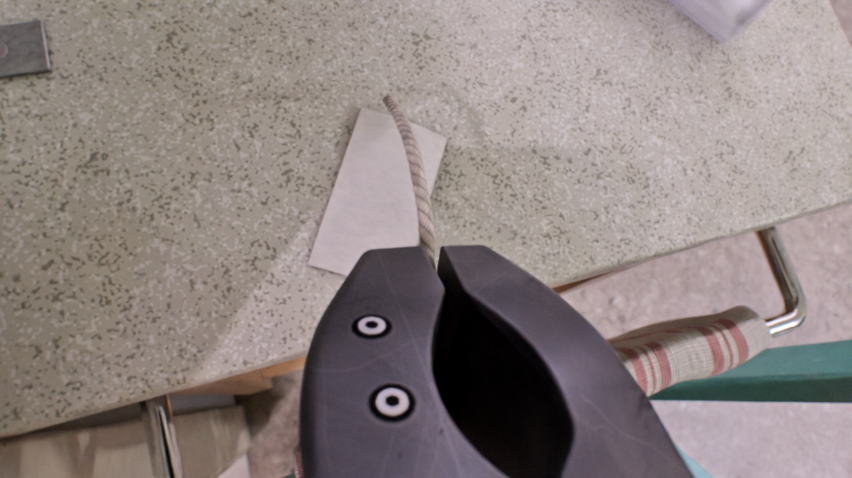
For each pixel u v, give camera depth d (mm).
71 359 189
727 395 508
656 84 269
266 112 225
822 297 1151
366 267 137
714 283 1106
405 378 102
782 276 318
